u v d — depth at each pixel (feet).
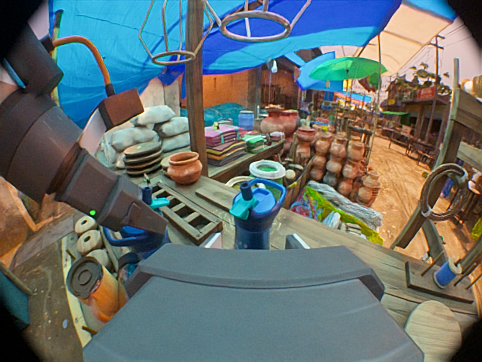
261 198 0.775
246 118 6.716
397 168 10.317
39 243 2.673
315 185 5.433
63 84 2.601
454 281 0.429
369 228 4.264
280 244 1.253
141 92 6.120
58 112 0.220
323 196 5.191
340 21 3.349
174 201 1.644
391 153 14.988
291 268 0.168
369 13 2.313
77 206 0.287
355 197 5.454
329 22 3.595
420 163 12.961
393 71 6.953
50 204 4.869
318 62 9.531
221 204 1.626
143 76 5.529
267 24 3.839
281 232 1.375
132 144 3.365
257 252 0.213
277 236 1.334
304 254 0.199
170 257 0.186
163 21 0.728
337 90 12.675
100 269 0.561
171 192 1.702
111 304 0.546
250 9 9.772
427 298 0.510
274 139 5.347
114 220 0.363
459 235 2.954
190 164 1.918
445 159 0.578
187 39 1.480
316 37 5.130
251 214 0.654
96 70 3.411
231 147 3.544
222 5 2.877
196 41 1.493
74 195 0.275
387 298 0.673
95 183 0.336
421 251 3.193
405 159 13.450
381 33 3.714
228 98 16.286
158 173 3.142
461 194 0.449
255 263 0.184
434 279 0.566
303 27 4.222
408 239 0.958
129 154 2.745
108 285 0.569
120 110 0.399
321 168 5.996
